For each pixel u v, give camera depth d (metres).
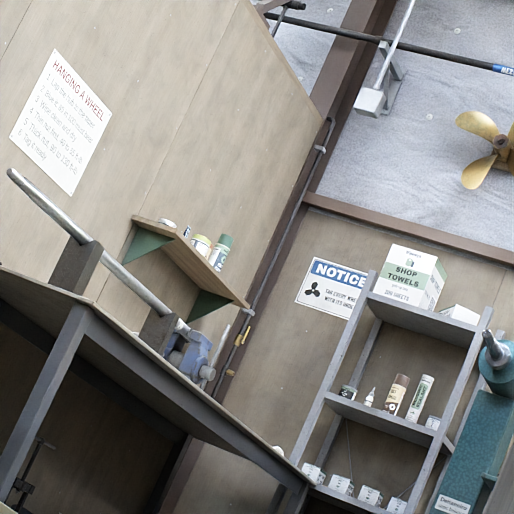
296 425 6.373
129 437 5.880
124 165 5.335
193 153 5.775
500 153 6.458
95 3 4.916
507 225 6.430
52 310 4.422
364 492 5.806
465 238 6.428
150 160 5.492
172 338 4.924
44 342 5.009
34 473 5.294
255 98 6.137
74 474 5.557
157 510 6.064
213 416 4.916
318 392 6.024
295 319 6.631
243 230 6.342
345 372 6.403
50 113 4.836
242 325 6.493
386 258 6.594
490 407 3.158
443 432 5.718
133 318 5.669
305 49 7.344
